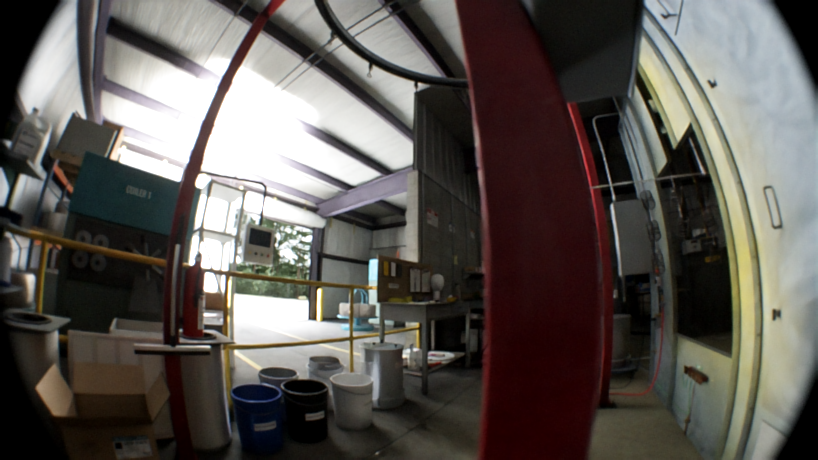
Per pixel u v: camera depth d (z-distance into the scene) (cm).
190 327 84.4
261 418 101.4
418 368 252.9
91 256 125.3
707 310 225.7
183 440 64.5
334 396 153.8
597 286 12.9
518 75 18.0
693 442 61.6
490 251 16.9
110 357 67.6
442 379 269.3
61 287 93.7
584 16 14.8
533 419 12.8
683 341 107.7
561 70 21.8
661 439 78.3
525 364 14.1
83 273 115.8
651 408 114.6
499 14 20.2
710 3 32.8
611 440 97.5
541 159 16.1
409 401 204.9
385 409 185.4
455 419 166.3
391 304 261.7
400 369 205.3
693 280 249.2
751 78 31.0
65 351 84.6
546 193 15.6
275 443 103.0
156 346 66.7
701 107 68.9
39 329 28.3
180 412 68.8
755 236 46.6
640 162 179.8
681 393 95.6
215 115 103.0
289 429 123.0
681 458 56.4
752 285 45.6
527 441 12.5
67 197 229.2
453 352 328.0
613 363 195.1
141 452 40.7
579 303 13.2
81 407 36.0
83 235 116.8
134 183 170.9
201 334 88.8
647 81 115.9
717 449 41.1
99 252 75.1
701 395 72.2
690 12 45.9
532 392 13.4
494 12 20.6
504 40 19.3
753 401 32.7
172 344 72.9
